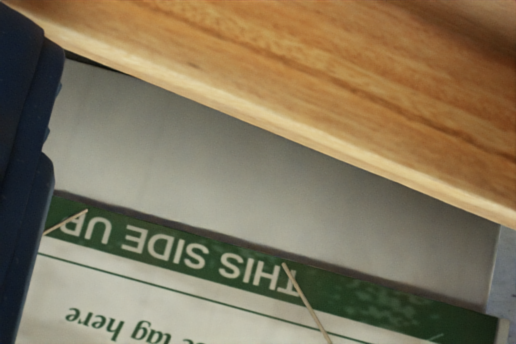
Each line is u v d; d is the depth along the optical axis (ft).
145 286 1.414
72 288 1.404
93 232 1.429
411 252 1.484
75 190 1.466
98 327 1.391
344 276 1.443
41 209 0.472
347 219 1.490
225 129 1.514
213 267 1.430
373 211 1.497
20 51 0.514
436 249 1.489
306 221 1.484
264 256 1.441
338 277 1.442
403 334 1.427
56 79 0.520
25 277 0.447
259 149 1.510
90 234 1.428
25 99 0.500
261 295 1.425
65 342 1.381
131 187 1.475
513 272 1.737
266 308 1.420
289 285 1.432
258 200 1.486
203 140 1.506
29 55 0.516
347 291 1.438
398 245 1.486
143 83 1.523
